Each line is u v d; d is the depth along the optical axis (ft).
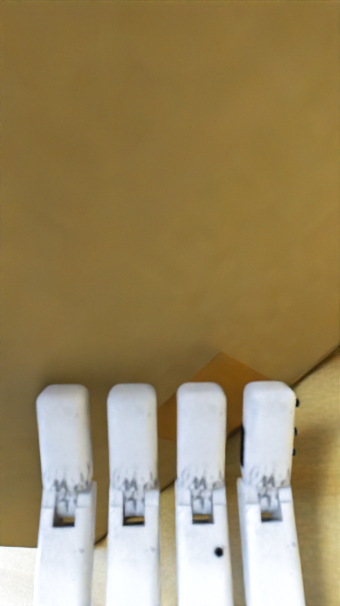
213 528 0.348
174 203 0.301
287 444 0.349
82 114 0.244
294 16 0.244
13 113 0.232
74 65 0.226
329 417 0.490
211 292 0.371
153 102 0.252
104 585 0.628
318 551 0.431
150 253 0.323
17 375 0.363
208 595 0.326
